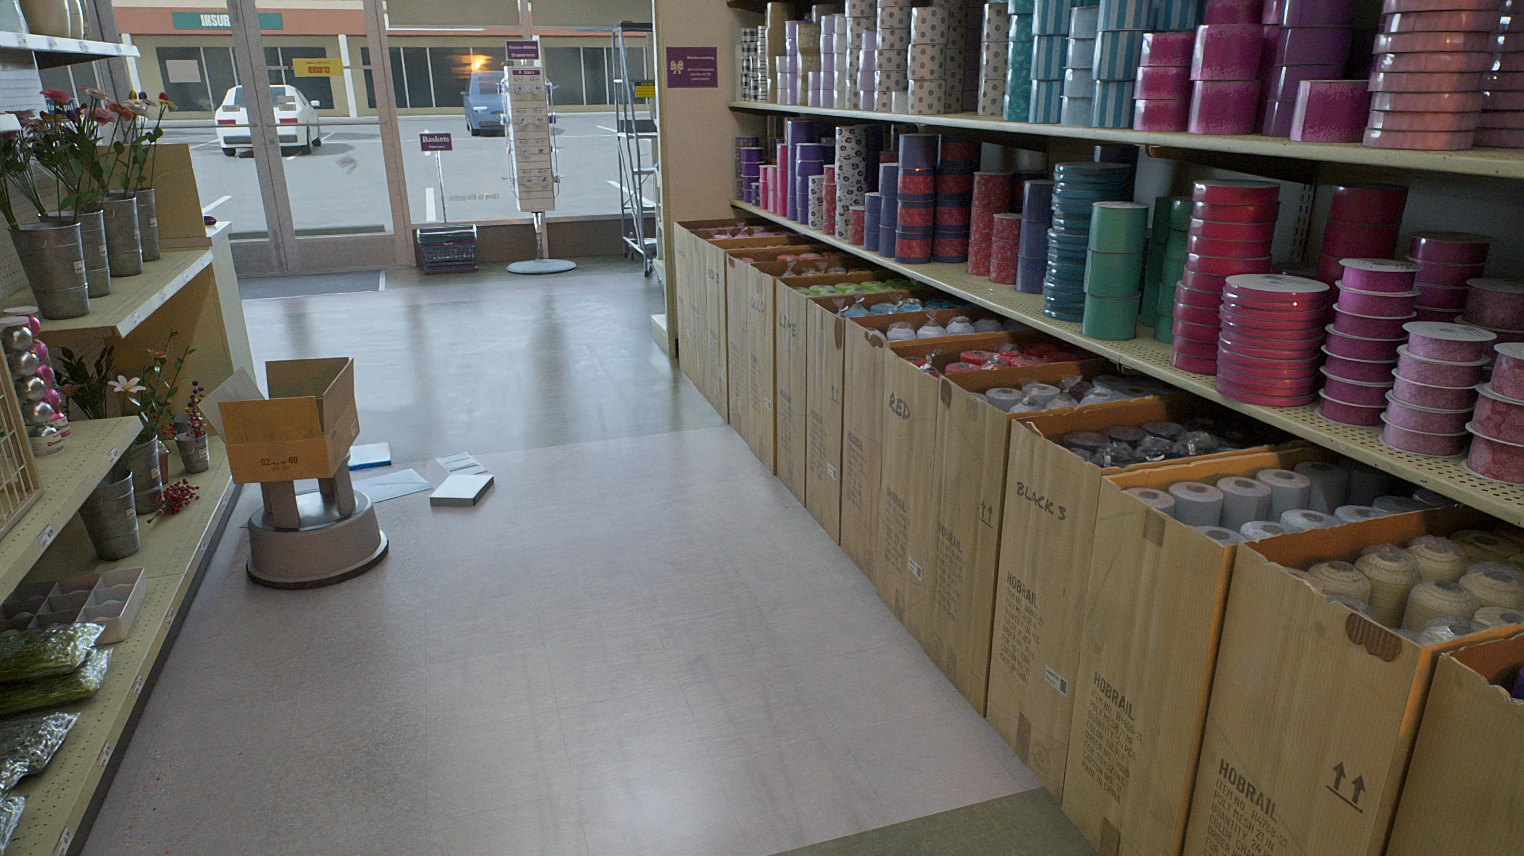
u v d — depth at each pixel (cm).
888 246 340.4
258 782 213.1
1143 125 211.7
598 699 240.5
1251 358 186.1
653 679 248.3
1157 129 209.7
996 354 255.4
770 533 326.9
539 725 231.1
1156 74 206.3
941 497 239.4
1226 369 191.4
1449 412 158.6
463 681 248.1
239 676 251.0
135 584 251.4
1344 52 181.8
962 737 225.7
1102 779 187.6
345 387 302.0
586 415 442.2
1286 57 185.5
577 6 770.3
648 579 297.7
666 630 270.2
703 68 486.3
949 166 320.6
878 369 271.5
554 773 215.1
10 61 301.9
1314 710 138.4
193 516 306.9
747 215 518.0
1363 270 169.3
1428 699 124.2
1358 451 166.4
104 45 295.6
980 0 327.5
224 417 272.0
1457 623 141.5
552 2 763.9
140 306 267.6
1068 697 197.1
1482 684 116.8
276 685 247.1
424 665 255.0
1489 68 159.8
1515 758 114.0
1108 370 248.1
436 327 600.2
